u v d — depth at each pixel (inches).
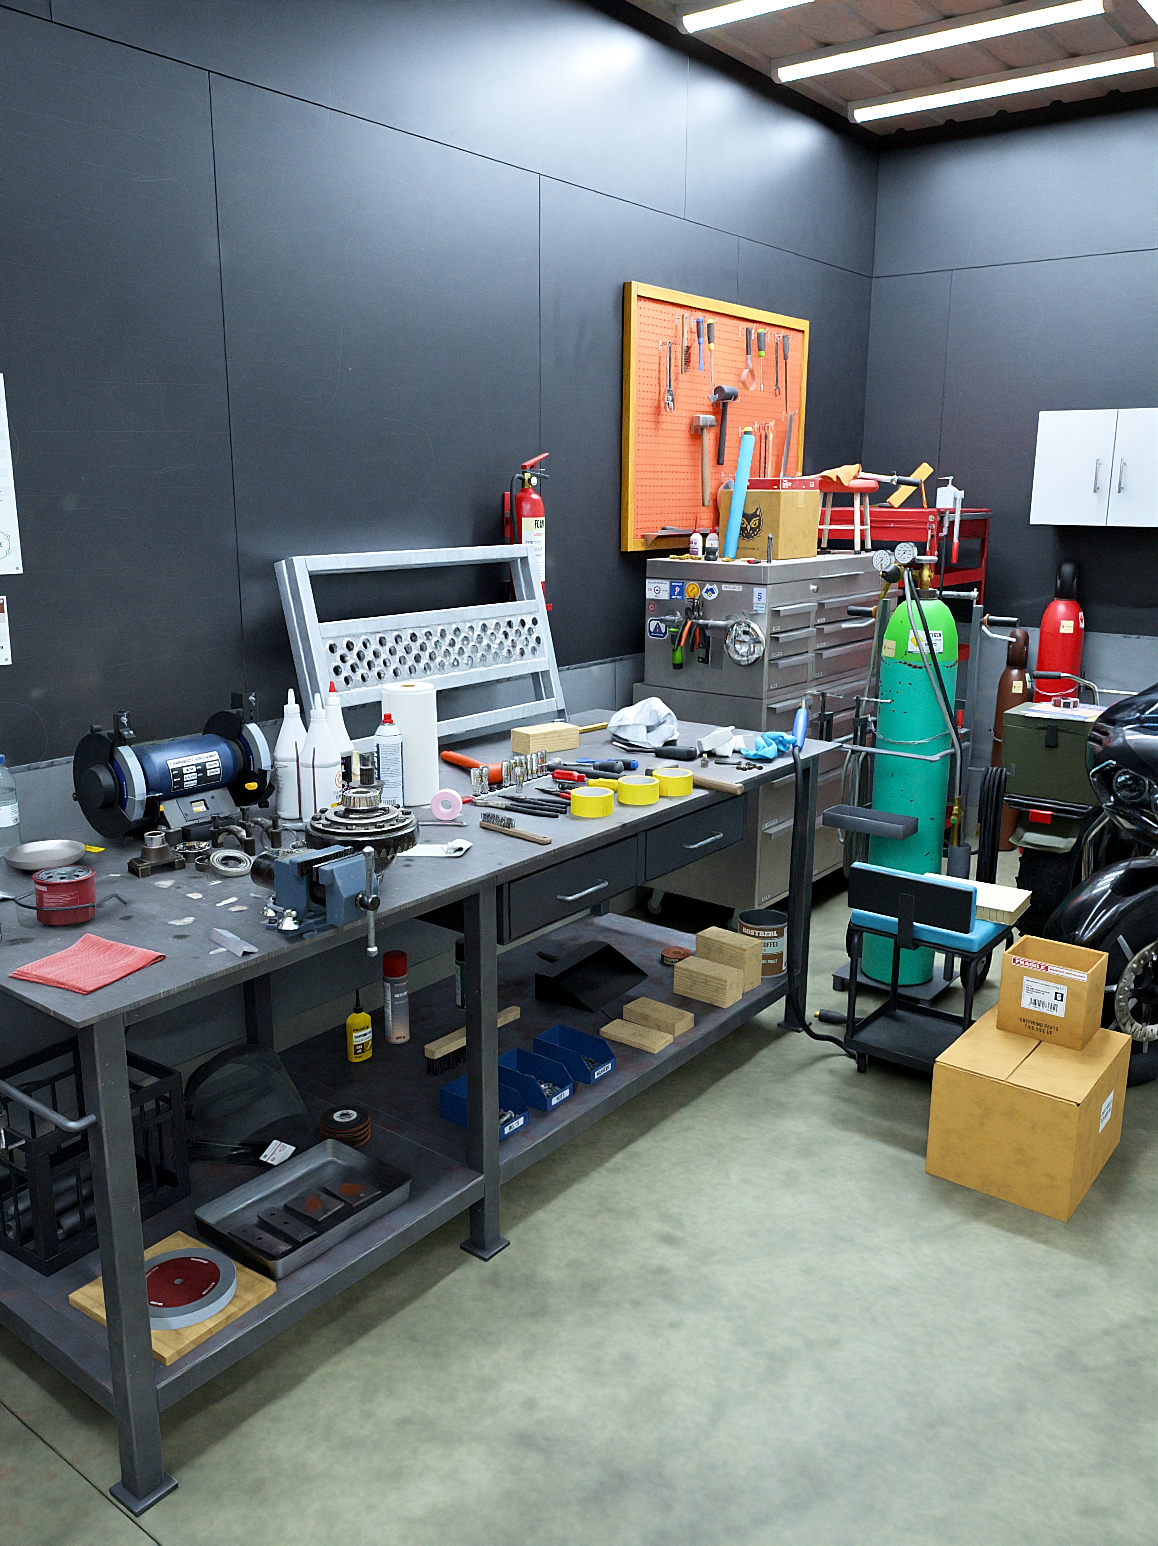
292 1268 89.62
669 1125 126.11
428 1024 131.20
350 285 128.93
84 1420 86.10
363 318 130.97
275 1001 135.25
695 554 175.64
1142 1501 79.72
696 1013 134.29
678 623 167.50
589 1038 122.50
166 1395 79.20
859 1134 124.56
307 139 122.00
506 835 104.29
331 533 131.81
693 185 175.03
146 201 109.43
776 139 190.68
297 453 126.68
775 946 143.37
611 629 175.07
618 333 166.31
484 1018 99.62
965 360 215.61
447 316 140.66
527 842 102.29
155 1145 107.01
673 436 178.80
